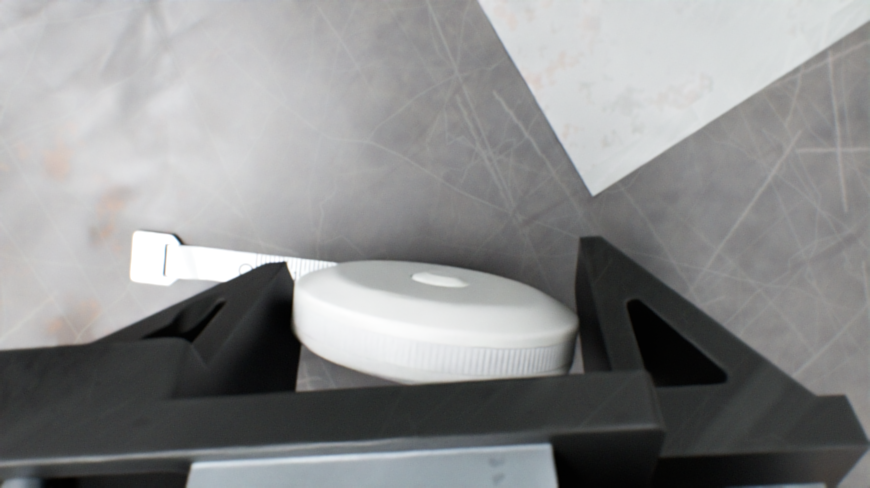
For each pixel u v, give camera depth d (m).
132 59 0.140
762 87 0.150
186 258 0.145
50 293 0.146
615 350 0.103
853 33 0.151
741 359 0.100
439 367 0.099
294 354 0.128
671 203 0.153
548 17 0.144
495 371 0.101
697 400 0.095
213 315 0.111
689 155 0.152
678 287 0.156
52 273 0.145
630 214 0.153
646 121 0.149
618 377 0.071
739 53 0.148
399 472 0.069
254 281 0.117
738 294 0.158
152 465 0.073
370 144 0.146
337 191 0.147
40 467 0.073
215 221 0.146
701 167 0.153
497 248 0.152
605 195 0.152
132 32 0.139
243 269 0.148
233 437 0.072
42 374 0.080
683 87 0.148
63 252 0.145
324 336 0.105
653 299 0.110
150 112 0.142
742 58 0.148
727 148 0.152
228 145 0.144
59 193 0.143
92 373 0.080
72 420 0.075
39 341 0.147
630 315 0.114
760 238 0.156
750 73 0.149
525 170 0.150
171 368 0.079
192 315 0.109
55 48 0.139
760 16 0.147
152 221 0.145
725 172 0.153
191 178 0.145
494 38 0.145
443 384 0.073
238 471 0.072
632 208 0.153
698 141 0.152
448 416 0.070
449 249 0.151
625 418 0.068
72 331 0.148
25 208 0.143
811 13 0.148
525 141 0.149
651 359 0.116
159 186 0.144
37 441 0.074
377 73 0.144
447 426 0.070
